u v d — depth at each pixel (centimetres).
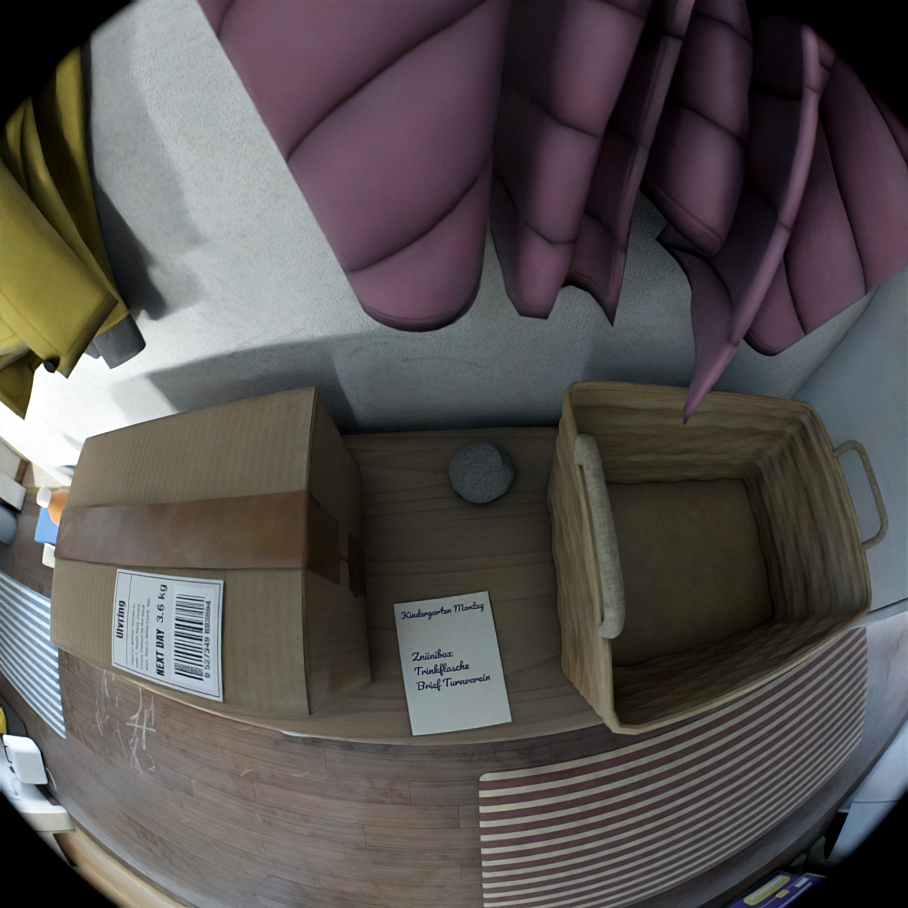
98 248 13.7
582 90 6.2
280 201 17.2
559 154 9.1
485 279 24.9
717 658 21.2
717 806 38.5
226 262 20.4
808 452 25.3
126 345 17.2
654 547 32.6
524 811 47.5
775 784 35.7
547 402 39.4
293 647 16.0
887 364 17.5
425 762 54.8
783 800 30.4
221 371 30.8
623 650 27.7
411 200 9.5
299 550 18.5
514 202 13.5
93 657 13.3
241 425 23.0
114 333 15.9
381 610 30.7
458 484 34.2
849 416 26.1
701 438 29.7
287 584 17.8
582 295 26.1
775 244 6.6
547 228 12.5
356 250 12.1
